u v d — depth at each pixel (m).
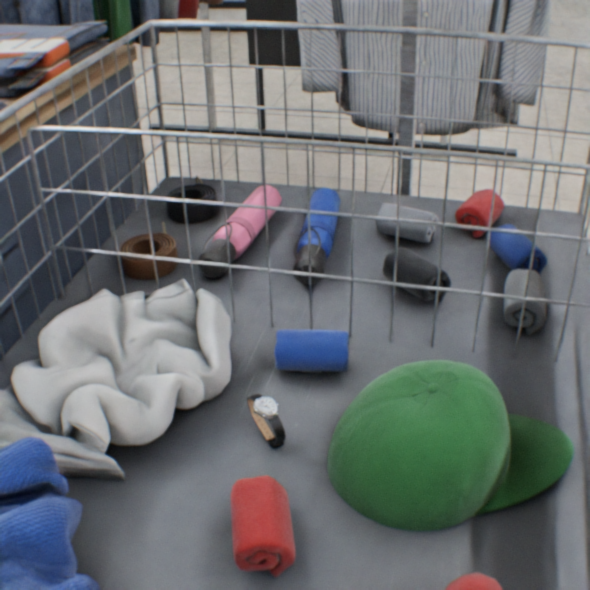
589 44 1.093
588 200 0.797
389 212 1.168
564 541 0.689
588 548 0.679
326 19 1.381
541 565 0.667
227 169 2.753
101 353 0.896
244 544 0.647
